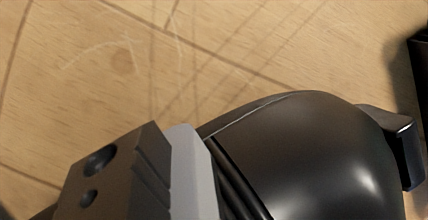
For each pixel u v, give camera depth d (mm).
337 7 101
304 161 59
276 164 58
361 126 71
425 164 137
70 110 55
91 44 58
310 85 98
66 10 53
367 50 110
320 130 65
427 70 119
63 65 54
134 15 64
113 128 62
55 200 51
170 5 70
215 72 79
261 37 86
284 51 91
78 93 56
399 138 80
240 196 53
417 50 119
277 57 90
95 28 58
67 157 54
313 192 56
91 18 57
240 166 56
